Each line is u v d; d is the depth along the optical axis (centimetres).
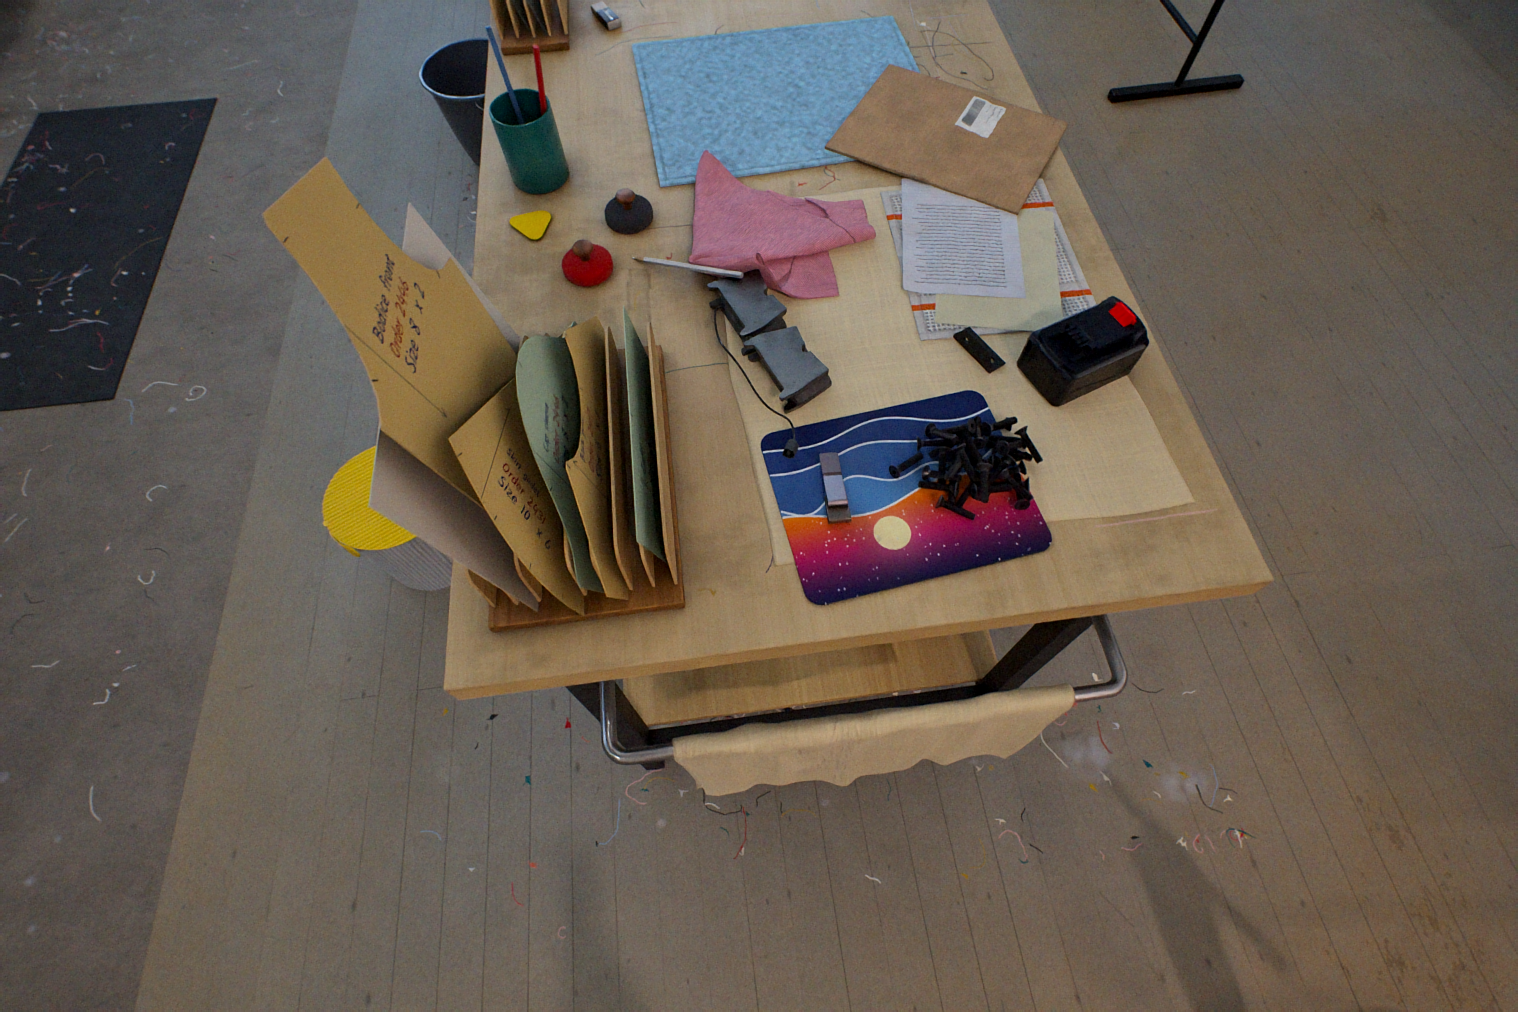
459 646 67.0
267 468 182.5
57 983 132.0
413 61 261.8
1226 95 250.0
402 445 49.2
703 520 72.9
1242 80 249.1
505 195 95.3
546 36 109.8
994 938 134.4
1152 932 134.7
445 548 55.0
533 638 67.4
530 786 147.2
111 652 160.7
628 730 114.0
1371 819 143.5
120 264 215.0
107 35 270.4
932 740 78.9
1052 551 71.1
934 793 146.2
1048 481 74.7
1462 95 249.3
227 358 199.0
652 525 65.8
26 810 145.7
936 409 78.7
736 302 82.2
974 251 89.4
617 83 106.3
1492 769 147.7
